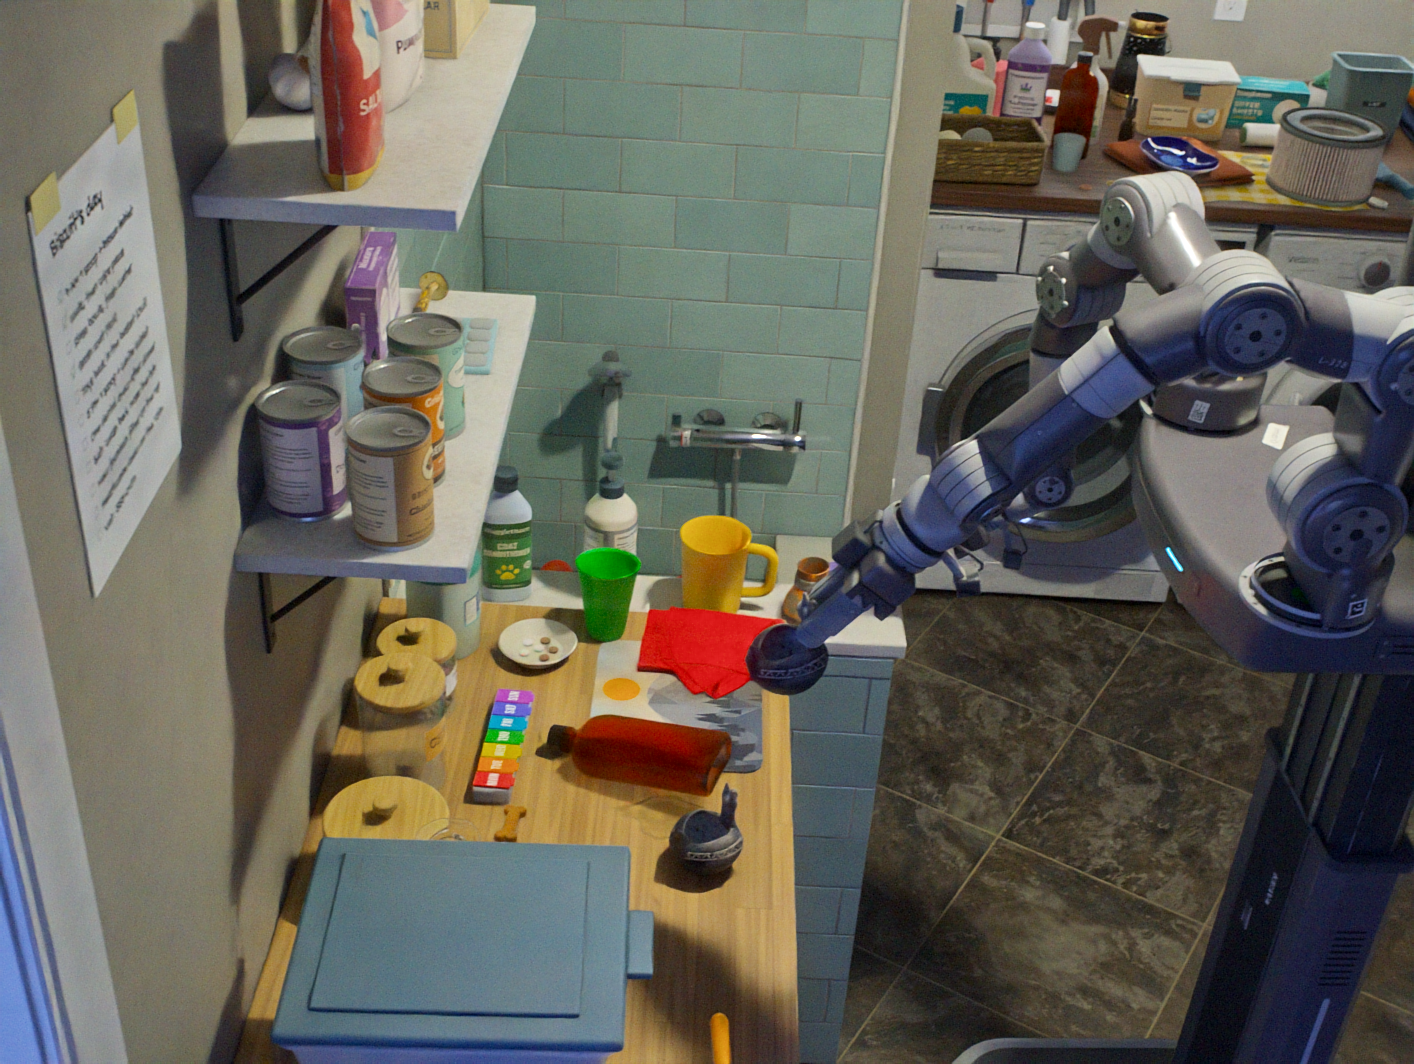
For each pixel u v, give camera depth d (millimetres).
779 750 2060
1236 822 3359
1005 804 3364
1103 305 2075
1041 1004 2933
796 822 2506
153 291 1256
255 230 1541
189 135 1330
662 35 2841
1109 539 3864
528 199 3003
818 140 2936
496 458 1713
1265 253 3486
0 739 996
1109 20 3530
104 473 1174
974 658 3767
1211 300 1434
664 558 3416
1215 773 3482
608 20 2829
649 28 2835
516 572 2329
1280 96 3754
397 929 1520
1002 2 3937
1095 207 3403
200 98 1353
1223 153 3660
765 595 2352
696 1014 1707
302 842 1885
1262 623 1632
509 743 2003
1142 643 3853
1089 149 3637
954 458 1531
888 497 3340
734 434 3181
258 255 1556
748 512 3353
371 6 1384
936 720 3575
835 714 2394
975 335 3590
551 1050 1434
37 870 1061
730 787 1998
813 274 3073
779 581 3244
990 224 3447
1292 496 1562
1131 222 1920
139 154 1208
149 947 1347
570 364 3181
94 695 1187
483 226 3034
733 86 2886
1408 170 3642
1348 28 3961
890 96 2891
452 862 1595
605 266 3071
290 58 1491
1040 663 3766
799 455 3280
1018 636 3848
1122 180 1937
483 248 3057
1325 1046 2113
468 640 2165
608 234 3037
